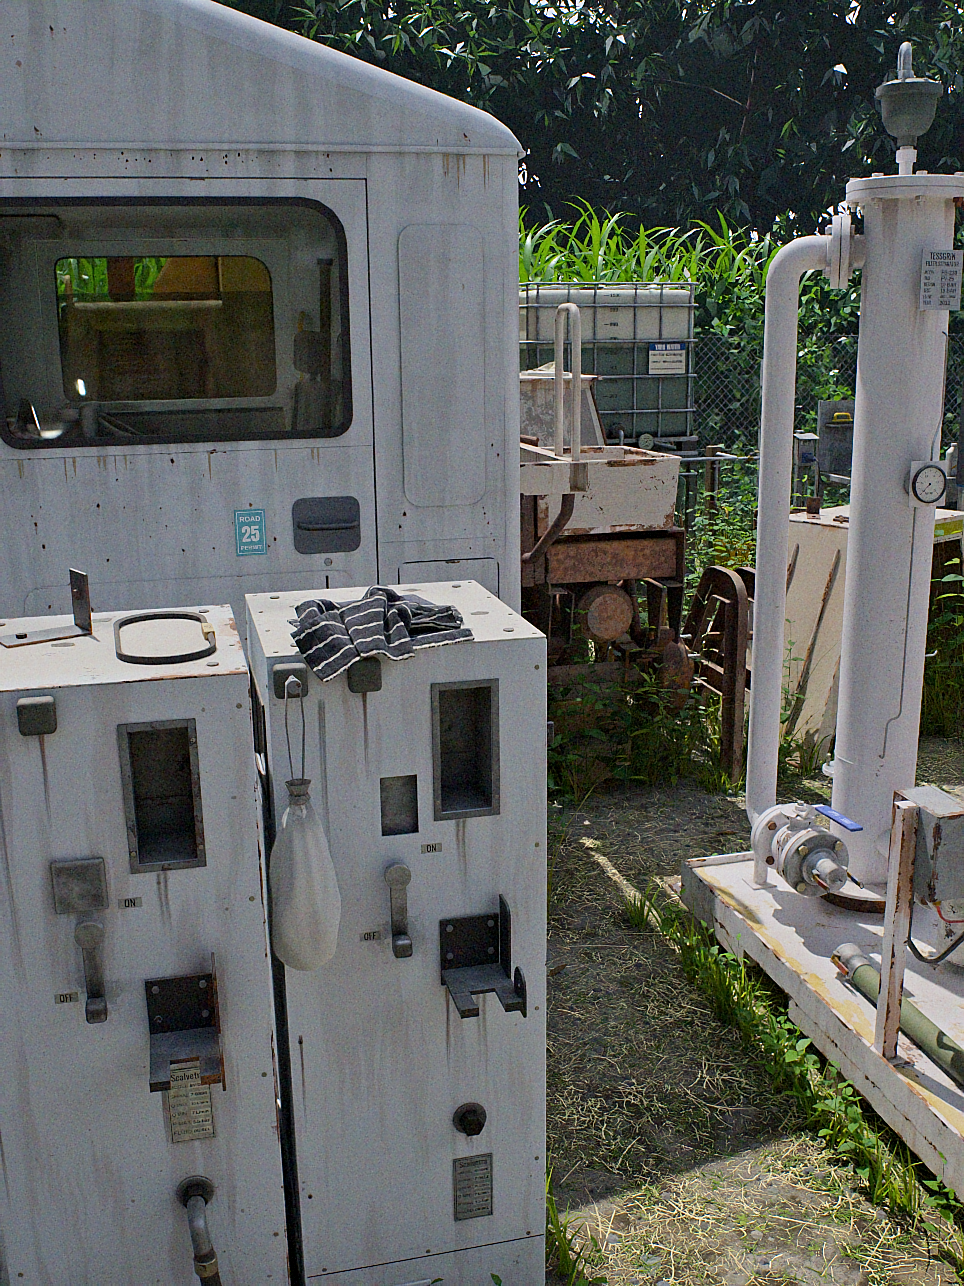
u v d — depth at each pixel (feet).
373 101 10.775
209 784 5.902
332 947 6.238
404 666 6.279
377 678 6.156
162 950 6.041
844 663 11.500
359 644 6.134
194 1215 6.178
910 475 10.570
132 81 10.264
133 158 10.410
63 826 5.776
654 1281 7.957
